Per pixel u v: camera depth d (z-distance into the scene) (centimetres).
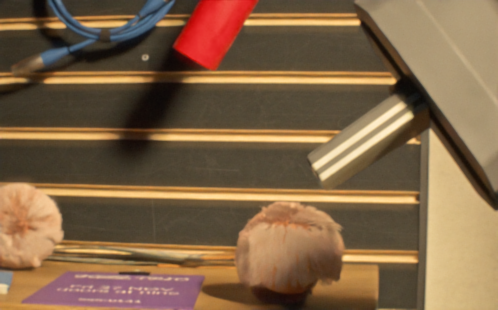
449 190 117.1
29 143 123.8
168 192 122.1
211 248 121.1
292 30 118.8
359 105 117.3
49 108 123.5
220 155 119.8
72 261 111.5
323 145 42.6
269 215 80.0
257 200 118.9
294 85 118.6
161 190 122.3
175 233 120.4
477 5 41.3
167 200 120.7
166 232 120.6
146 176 121.2
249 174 119.2
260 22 120.9
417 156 116.0
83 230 122.3
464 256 116.6
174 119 120.8
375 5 42.3
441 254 117.0
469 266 116.4
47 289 84.0
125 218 121.5
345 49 117.7
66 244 124.1
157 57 121.4
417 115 41.7
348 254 118.3
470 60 40.7
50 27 123.9
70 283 88.4
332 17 119.5
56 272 100.8
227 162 119.6
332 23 119.5
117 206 121.7
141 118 121.5
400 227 116.1
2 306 76.9
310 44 118.4
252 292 81.6
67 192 124.2
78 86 122.9
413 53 41.1
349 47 117.7
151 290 85.6
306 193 119.4
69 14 117.6
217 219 119.6
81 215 122.4
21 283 90.1
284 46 118.9
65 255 120.7
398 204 116.2
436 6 41.8
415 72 40.8
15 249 97.4
